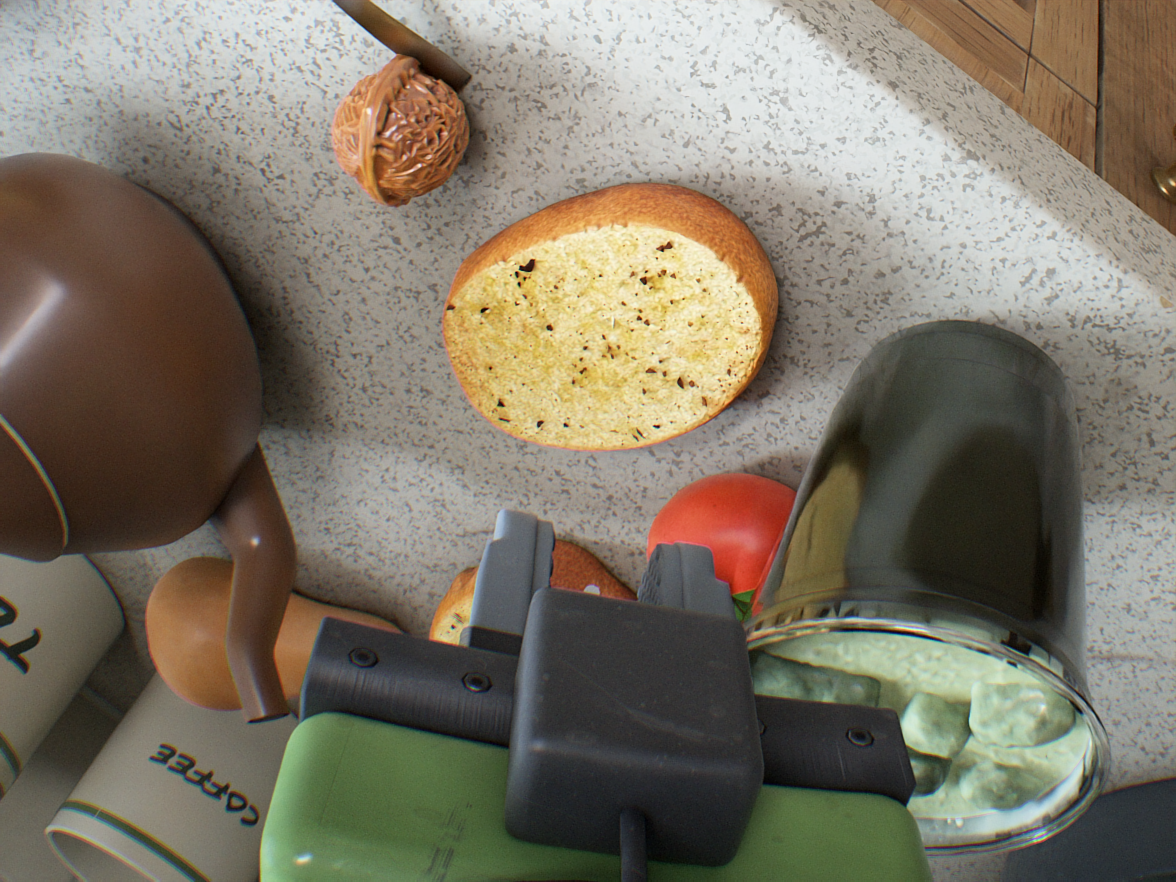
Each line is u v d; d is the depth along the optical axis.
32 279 0.324
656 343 0.352
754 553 0.361
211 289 0.368
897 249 0.352
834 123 0.340
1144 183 0.499
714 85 0.342
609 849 0.146
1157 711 0.417
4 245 0.326
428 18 0.352
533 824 0.144
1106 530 0.382
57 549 0.328
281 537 0.390
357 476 0.445
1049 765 0.269
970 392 0.323
